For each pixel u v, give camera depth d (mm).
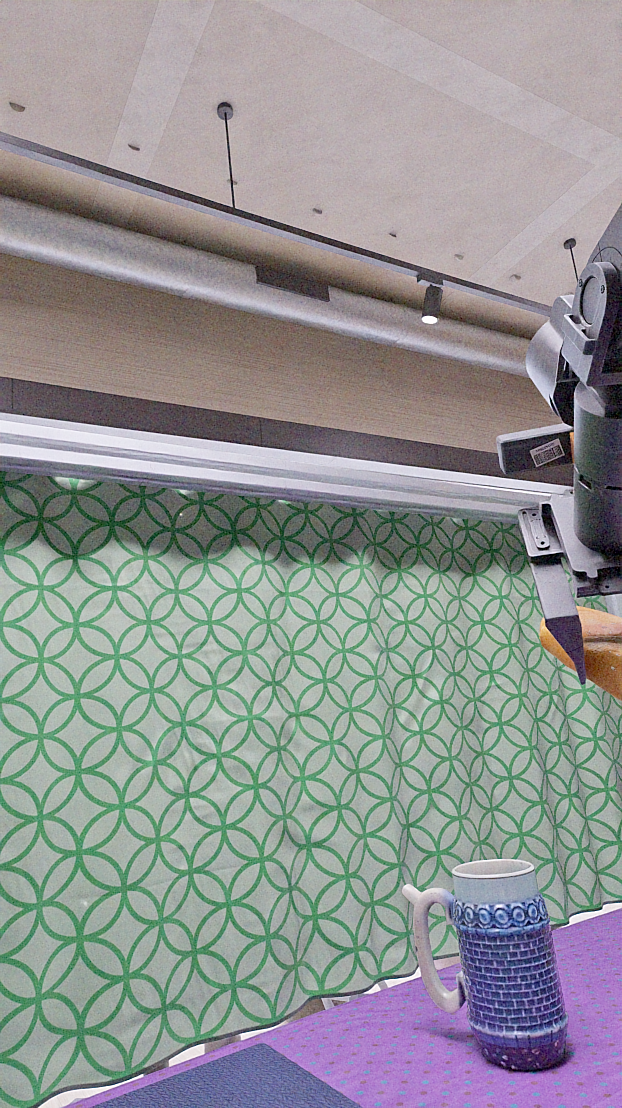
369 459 3867
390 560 1016
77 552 782
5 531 741
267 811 795
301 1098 579
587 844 1055
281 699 855
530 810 1012
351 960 806
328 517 975
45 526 763
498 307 4096
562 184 3209
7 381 2983
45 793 694
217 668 822
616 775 1124
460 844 933
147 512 829
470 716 1019
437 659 1001
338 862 834
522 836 999
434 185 3127
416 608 1011
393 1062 630
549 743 1080
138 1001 676
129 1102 605
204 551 857
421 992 785
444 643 1019
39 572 745
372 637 942
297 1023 736
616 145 3027
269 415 3615
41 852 677
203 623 830
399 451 4001
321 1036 699
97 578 777
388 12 2372
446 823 935
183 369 3432
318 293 3474
